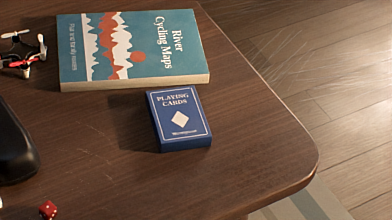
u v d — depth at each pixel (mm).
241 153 890
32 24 1027
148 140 893
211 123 921
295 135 918
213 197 840
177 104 913
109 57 965
